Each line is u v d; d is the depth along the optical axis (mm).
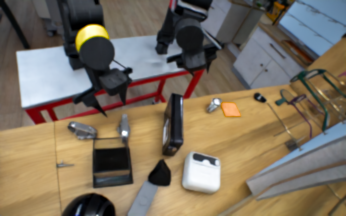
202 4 337
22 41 1464
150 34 2289
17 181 357
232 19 2228
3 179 352
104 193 401
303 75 384
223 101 730
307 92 938
